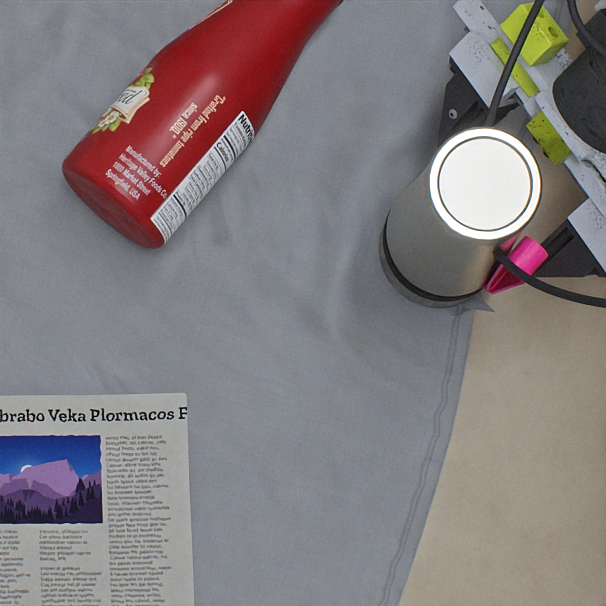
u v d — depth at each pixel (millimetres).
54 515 984
